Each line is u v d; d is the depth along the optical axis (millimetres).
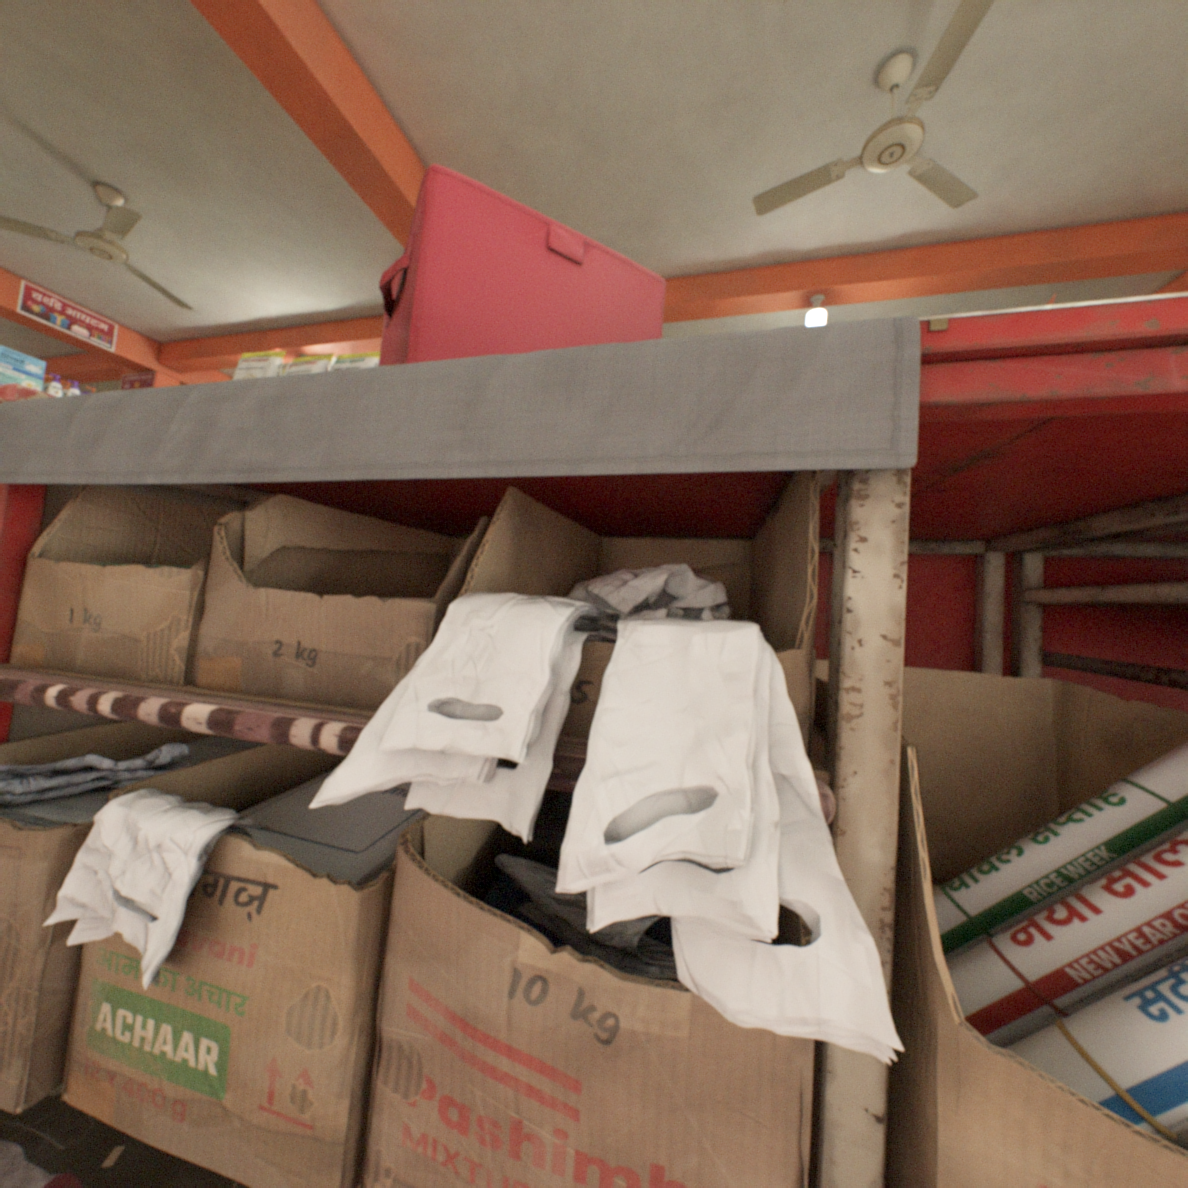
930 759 645
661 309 551
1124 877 315
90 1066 314
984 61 1818
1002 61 1815
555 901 326
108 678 412
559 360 290
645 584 489
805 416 250
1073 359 239
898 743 245
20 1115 393
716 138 2168
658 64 1882
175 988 300
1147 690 776
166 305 3708
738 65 1872
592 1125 229
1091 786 551
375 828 379
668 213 2599
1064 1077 252
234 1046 286
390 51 1882
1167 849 313
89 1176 356
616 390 277
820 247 2789
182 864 285
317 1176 267
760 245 2796
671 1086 220
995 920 368
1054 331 231
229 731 332
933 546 845
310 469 332
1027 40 1745
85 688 377
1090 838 362
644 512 725
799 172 2317
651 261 2971
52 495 523
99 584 410
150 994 304
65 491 533
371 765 254
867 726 248
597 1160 230
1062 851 366
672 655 263
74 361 4594
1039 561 803
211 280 3372
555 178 2416
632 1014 220
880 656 250
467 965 248
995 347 239
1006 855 389
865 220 2581
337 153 2051
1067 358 239
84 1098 314
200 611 407
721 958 193
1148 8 1638
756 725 236
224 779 416
